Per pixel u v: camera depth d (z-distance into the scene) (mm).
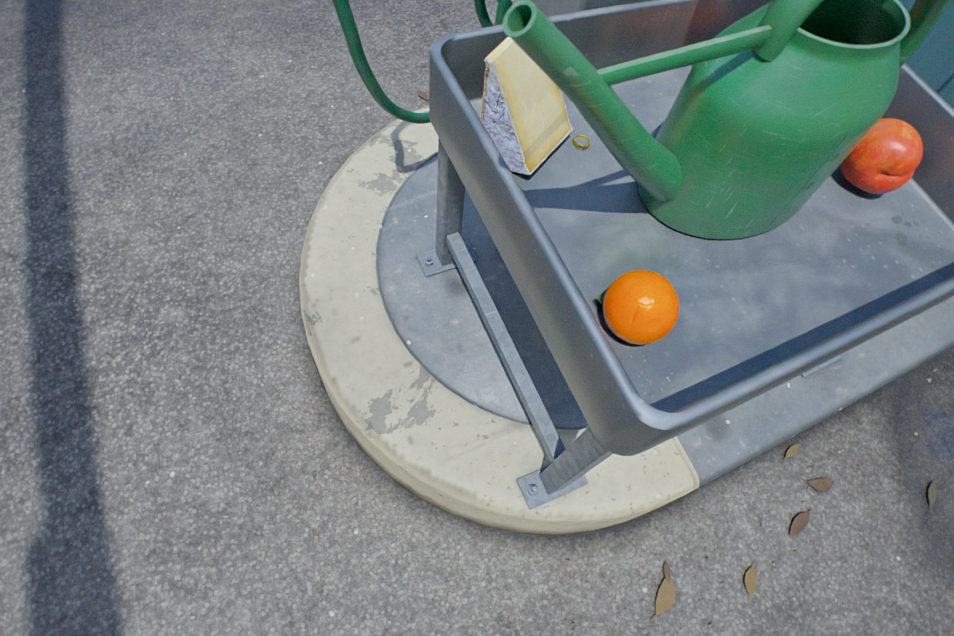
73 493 789
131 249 996
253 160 1119
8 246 974
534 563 810
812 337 512
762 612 800
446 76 505
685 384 477
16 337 894
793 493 893
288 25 1334
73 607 719
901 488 912
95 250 988
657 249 543
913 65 757
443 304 831
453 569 796
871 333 426
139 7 1328
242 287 980
